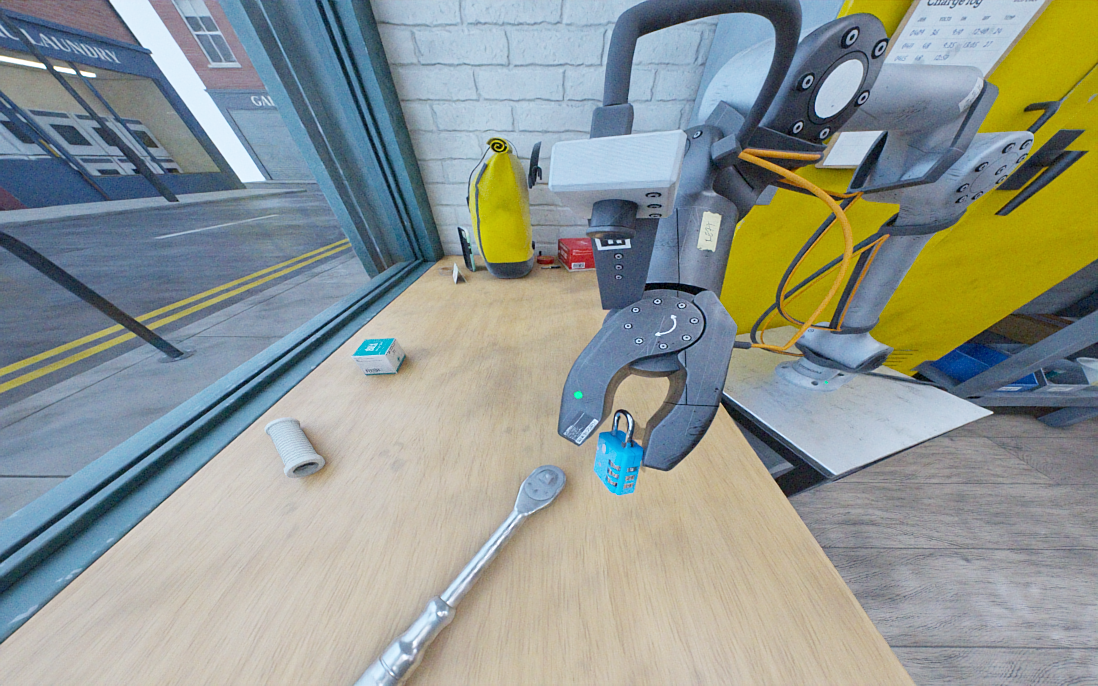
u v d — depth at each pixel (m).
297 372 0.489
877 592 0.621
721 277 0.178
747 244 0.607
